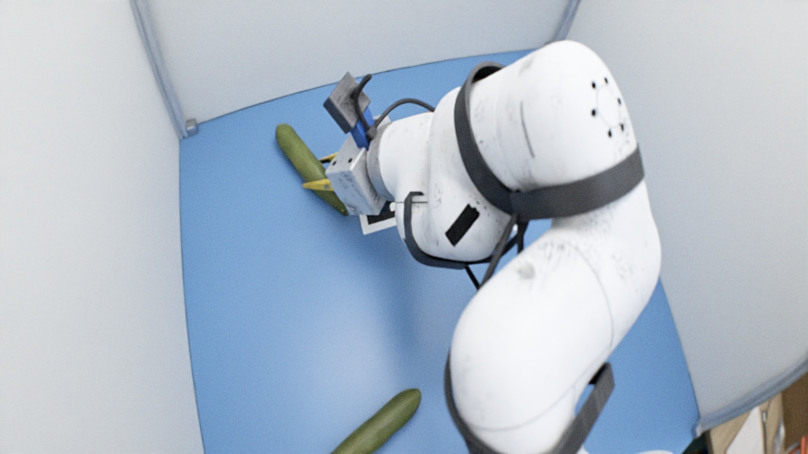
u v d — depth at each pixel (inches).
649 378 23.02
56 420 6.18
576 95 8.23
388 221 24.88
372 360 21.60
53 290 7.59
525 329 7.62
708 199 20.38
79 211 10.02
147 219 17.10
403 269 23.85
